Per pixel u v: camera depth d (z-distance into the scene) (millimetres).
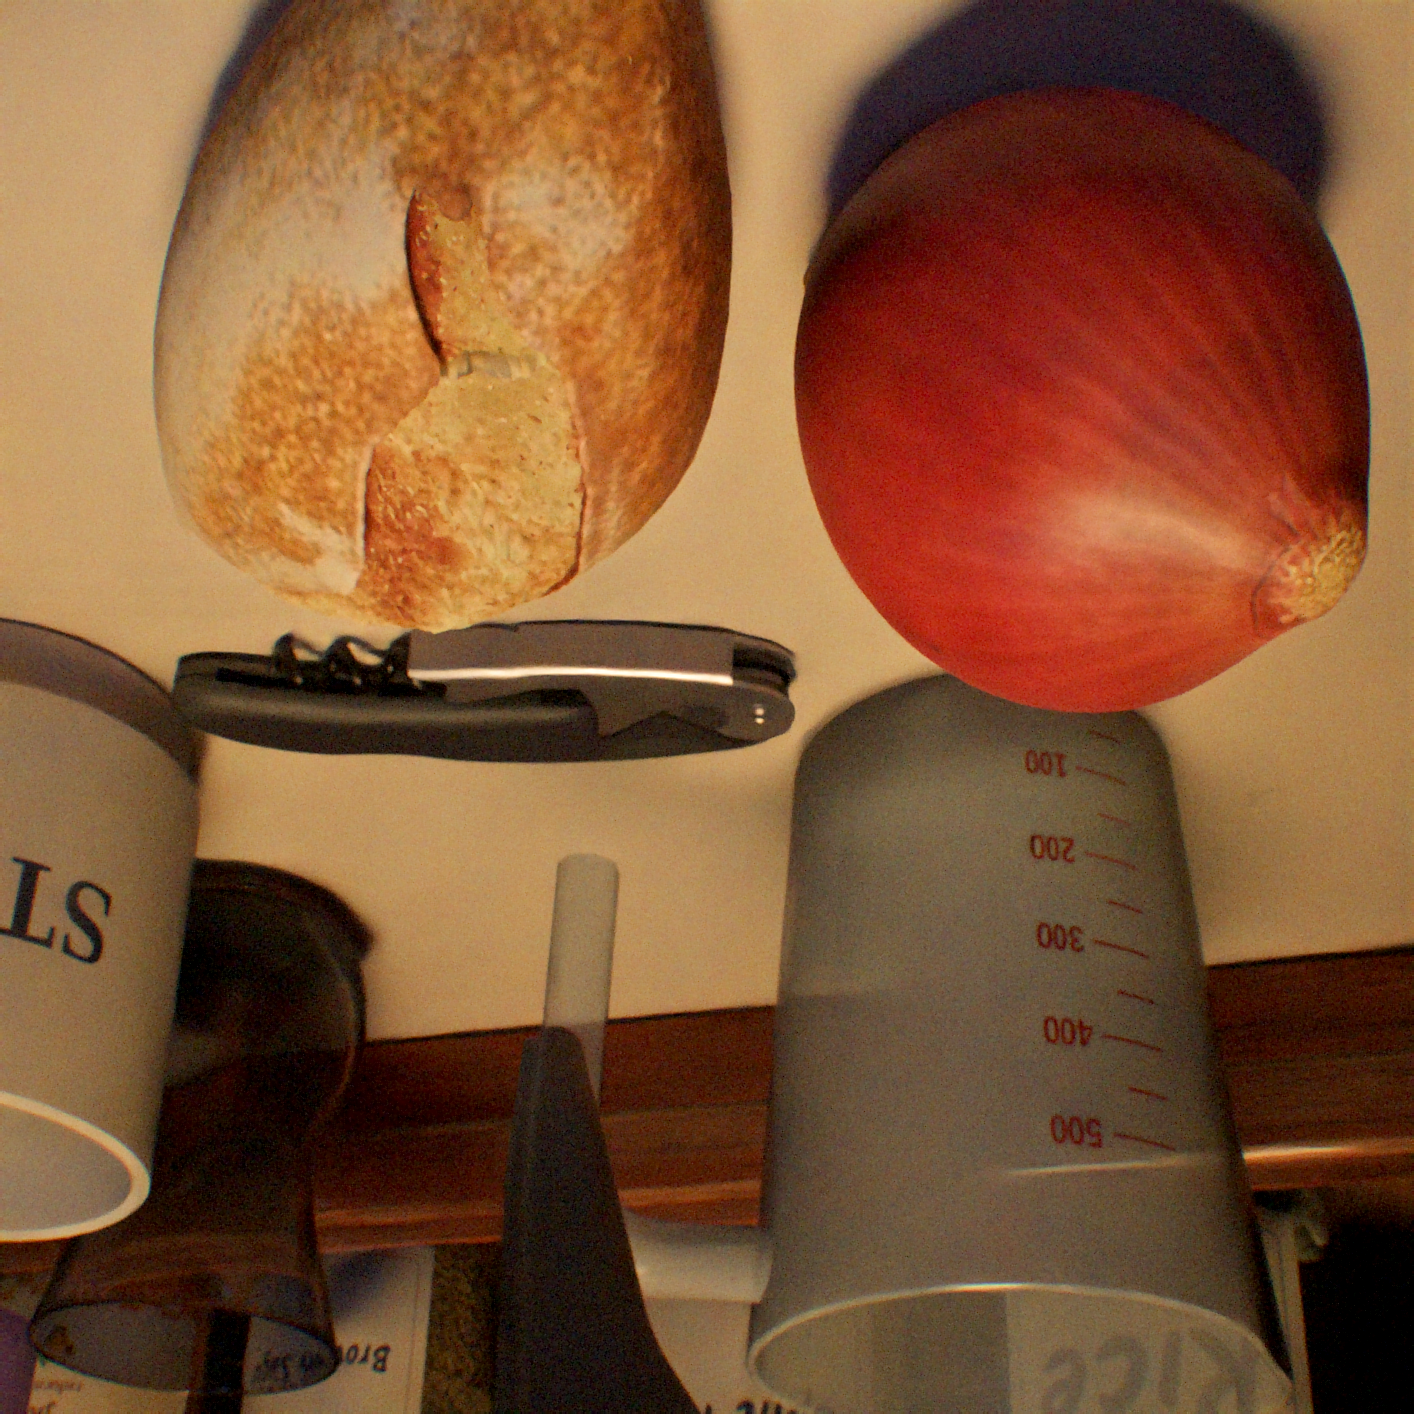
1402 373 324
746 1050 514
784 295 314
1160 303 235
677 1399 89
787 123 286
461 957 501
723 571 371
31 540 369
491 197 238
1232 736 411
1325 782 424
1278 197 248
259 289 252
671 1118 495
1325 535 235
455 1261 576
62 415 341
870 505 253
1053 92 258
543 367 252
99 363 330
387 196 239
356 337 248
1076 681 255
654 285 253
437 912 482
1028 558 242
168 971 389
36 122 290
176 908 394
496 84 234
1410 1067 456
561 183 239
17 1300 597
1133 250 236
